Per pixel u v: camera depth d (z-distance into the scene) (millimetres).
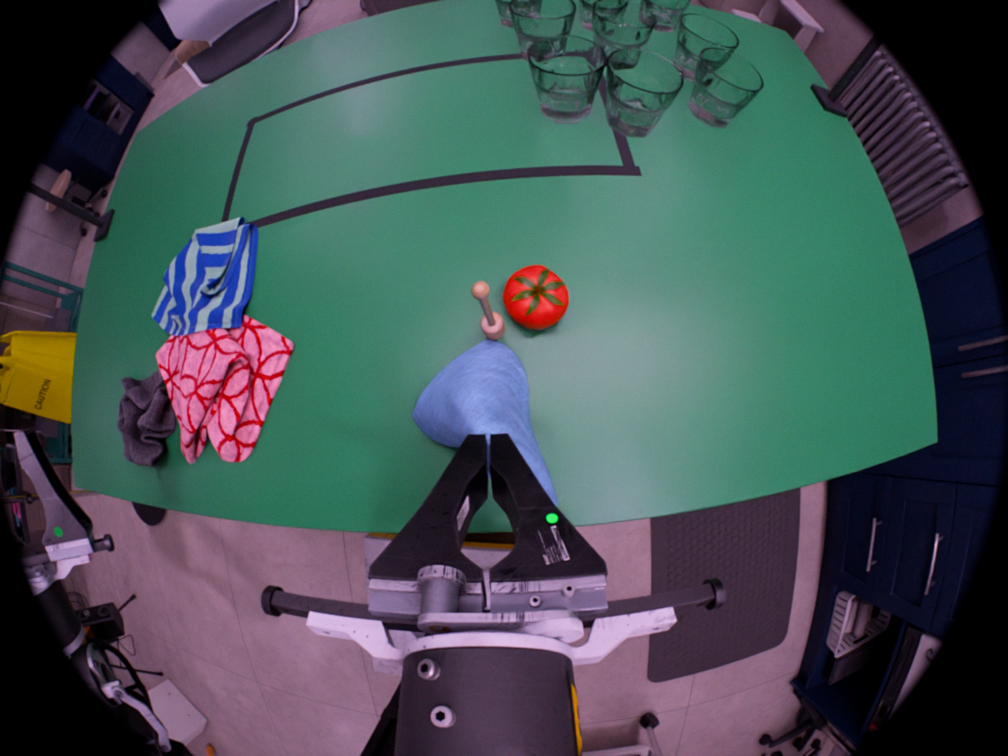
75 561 120
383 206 375
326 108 404
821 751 780
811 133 350
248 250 384
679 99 367
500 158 371
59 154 952
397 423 348
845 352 319
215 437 336
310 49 432
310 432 354
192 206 409
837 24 635
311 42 436
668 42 381
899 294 317
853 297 324
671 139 361
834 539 879
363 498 343
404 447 346
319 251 376
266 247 384
